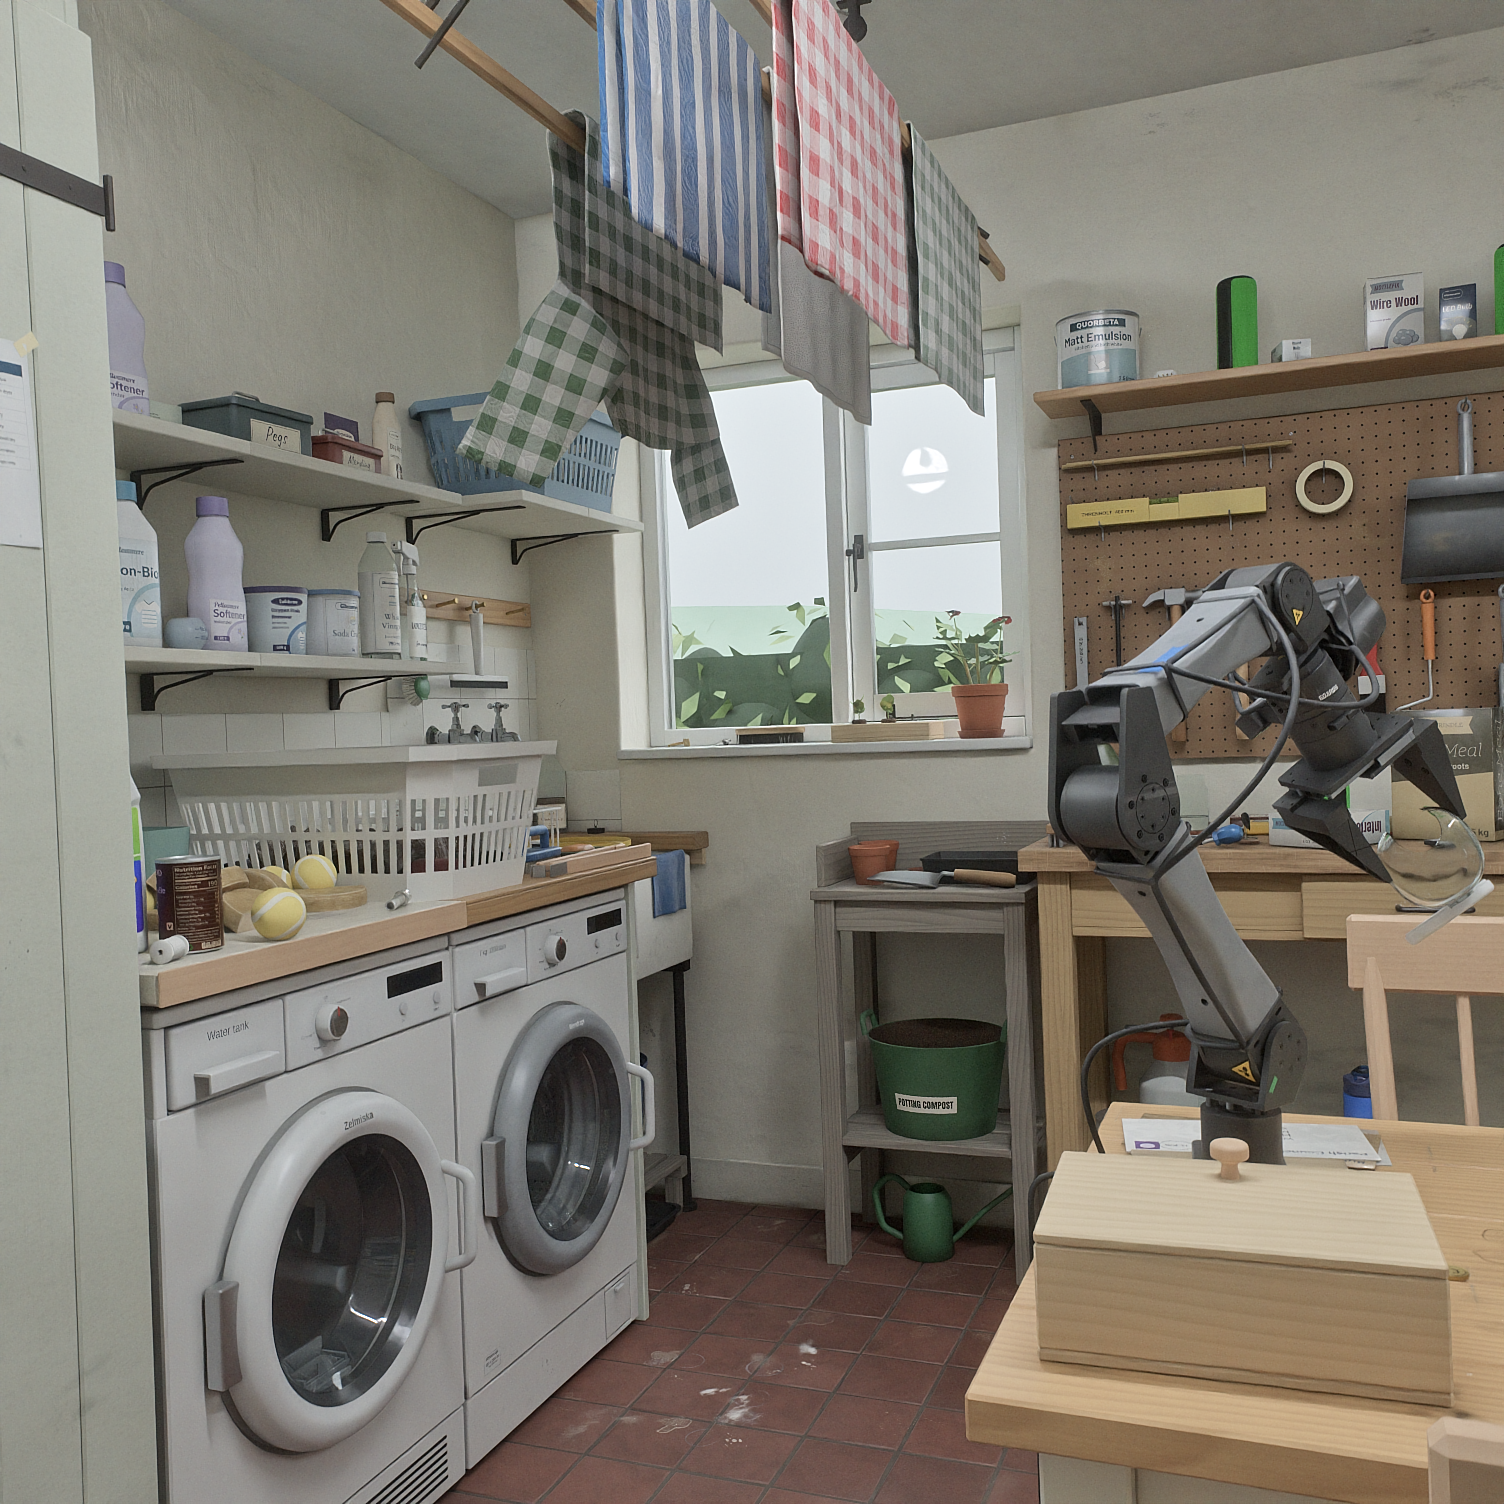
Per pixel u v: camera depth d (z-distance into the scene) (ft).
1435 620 9.424
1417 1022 9.622
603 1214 8.439
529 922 8.004
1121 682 3.650
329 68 9.178
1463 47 9.339
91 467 5.195
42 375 5.009
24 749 4.895
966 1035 10.564
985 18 8.828
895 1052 9.843
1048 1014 8.910
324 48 8.915
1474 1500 1.624
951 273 7.460
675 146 5.949
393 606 8.942
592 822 11.824
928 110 10.109
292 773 7.361
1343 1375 2.852
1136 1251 2.976
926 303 7.019
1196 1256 2.937
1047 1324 3.034
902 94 9.836
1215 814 10.041
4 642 4.833
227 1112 5.781
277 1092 6.057
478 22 8.650
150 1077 5.449
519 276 11.928
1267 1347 2.896
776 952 11.293
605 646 11.752
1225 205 9.890
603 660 11.762
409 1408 6.874
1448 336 9.064
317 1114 6.164
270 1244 5.774
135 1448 5.283
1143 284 10.102
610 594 11.716
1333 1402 2.830
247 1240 5.735
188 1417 5.557
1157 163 10.045
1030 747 10.471
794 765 11.181
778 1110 11.330
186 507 8.359
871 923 9.900
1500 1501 1.614
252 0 8.326
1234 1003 3.794
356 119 9.934
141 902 5.823
